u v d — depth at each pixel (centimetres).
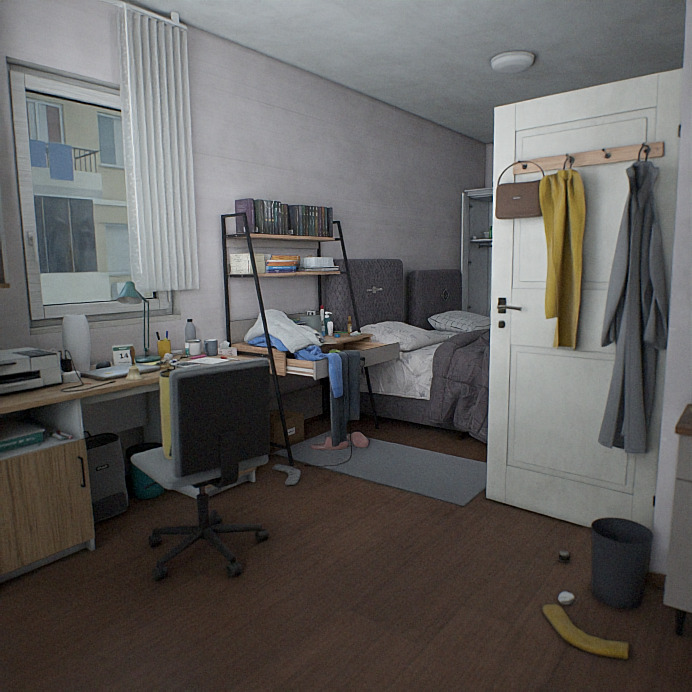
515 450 279.6
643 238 218.7
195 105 340.5
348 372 353.8
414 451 371.4
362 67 411.4
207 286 359.5
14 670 170.6
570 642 178.7
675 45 371.0
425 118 558.6
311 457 363.4
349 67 410.9
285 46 368.9
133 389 263.5
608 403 231.9
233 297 377.8
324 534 259.1
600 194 237.2
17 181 270.8
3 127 256.0
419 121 552.3
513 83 451.9
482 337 412.2
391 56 390.3
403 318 556.9
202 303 357.4
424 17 328.3
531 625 189.6
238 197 374.2
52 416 252.7
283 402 421.1
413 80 442.3
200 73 341.4
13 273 265.2
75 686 164.0
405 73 425.8
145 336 326.1
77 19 278.6
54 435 239.0
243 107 371.1
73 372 255.5
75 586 217.8
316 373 331.0
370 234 500.1
